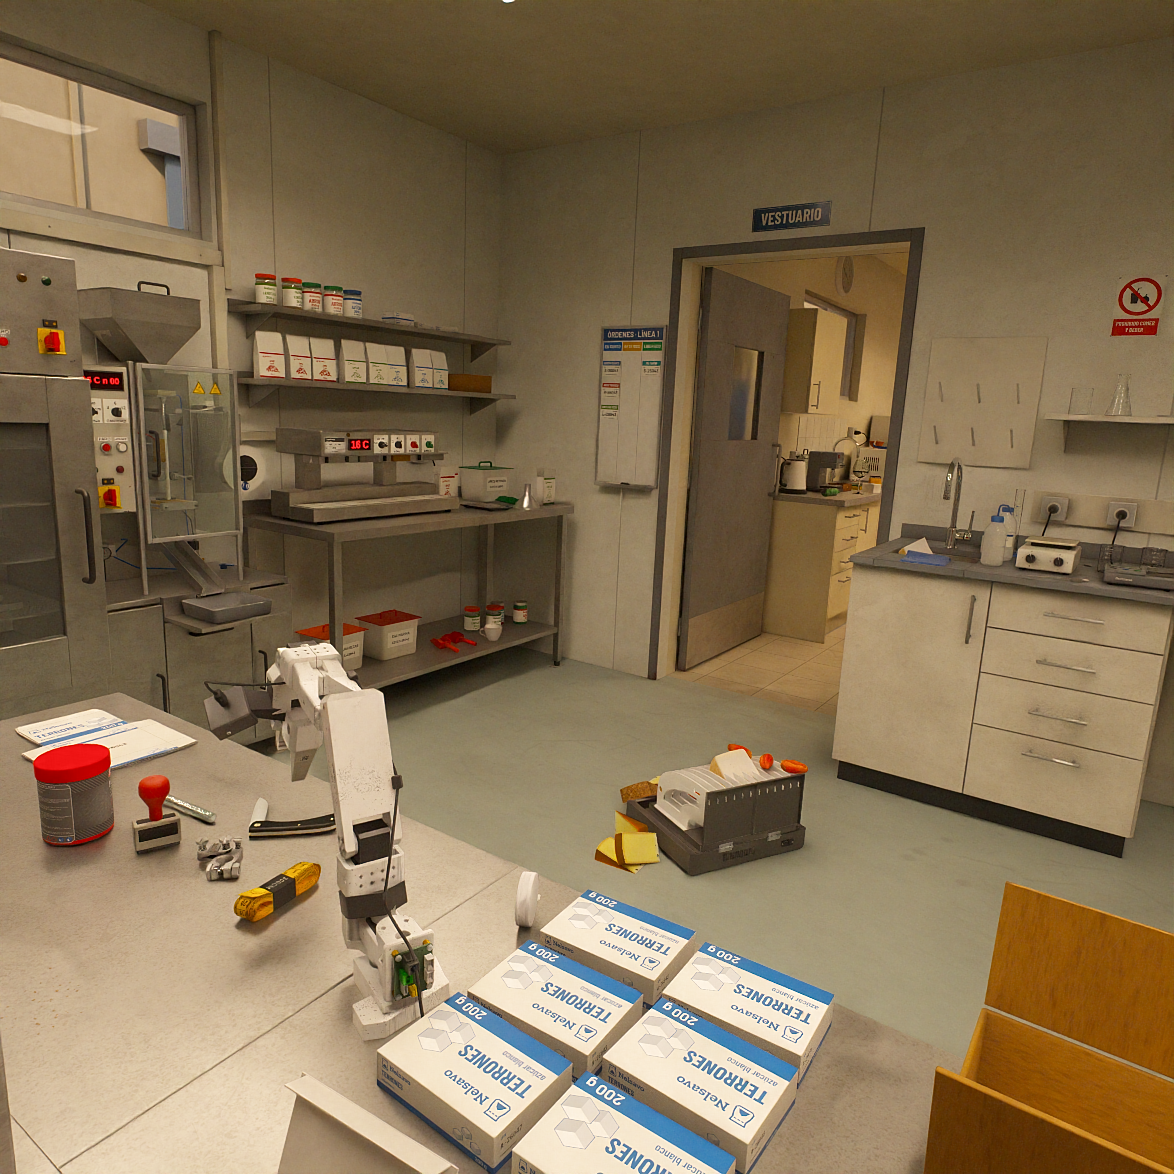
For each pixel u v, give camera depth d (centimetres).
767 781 255.2
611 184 411.6
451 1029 65.3
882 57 308.2
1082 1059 56.0
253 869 91.8
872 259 667.3
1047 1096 57.6
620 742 352.0
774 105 359.5
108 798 97.5
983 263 323.9
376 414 403.5
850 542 537.7
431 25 298.2
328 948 79.1
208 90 314.3
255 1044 66.9
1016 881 256.7
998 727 282.8
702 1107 58.9
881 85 333.5
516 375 462.2
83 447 237.2
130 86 298.8
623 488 432.7
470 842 265.6
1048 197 308.7
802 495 525.2
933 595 288.8
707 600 461.9
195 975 74.6
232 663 300.6
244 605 276.7
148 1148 57.3
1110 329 303.2
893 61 311.1
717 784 253.4
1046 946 57.4
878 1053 68.9
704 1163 54.5
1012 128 312.1
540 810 288.9
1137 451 304.2
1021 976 58.2
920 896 246.1
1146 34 281.8
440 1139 59.0
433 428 435.9
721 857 254.5
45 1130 58.3
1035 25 278.9
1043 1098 57.8
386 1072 62.4
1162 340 295.4
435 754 331.7
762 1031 66.5
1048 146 306.5
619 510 436.0
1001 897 247.5
